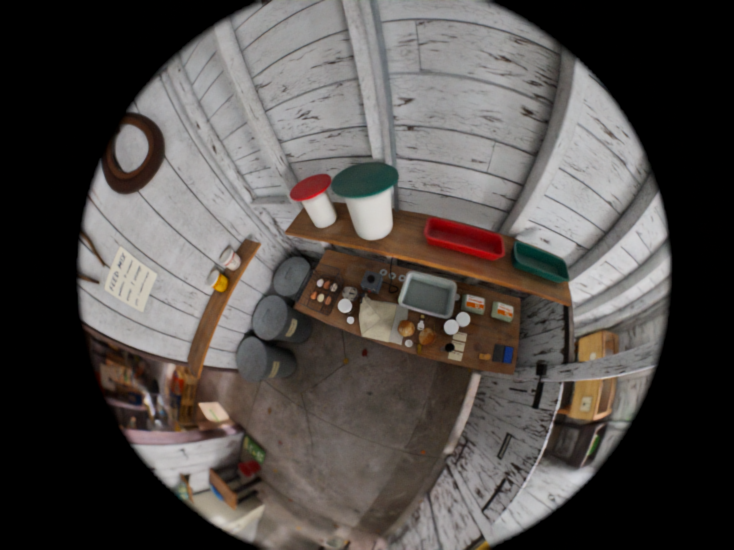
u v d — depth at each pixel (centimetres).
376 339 93.6
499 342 80.3
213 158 66.2
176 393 106.8
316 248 163.8
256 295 145.7
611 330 55.3
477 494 31.1
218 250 97.0
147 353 35.9
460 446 92.0
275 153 64.0
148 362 166.8
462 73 21.2
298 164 75.0
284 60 22.7
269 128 53.1
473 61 15.8
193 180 59.3
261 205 106.1
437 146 48.2
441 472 87.7
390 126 38.5
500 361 74.5
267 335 129.4
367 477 95.0
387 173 47.1
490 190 53.8
